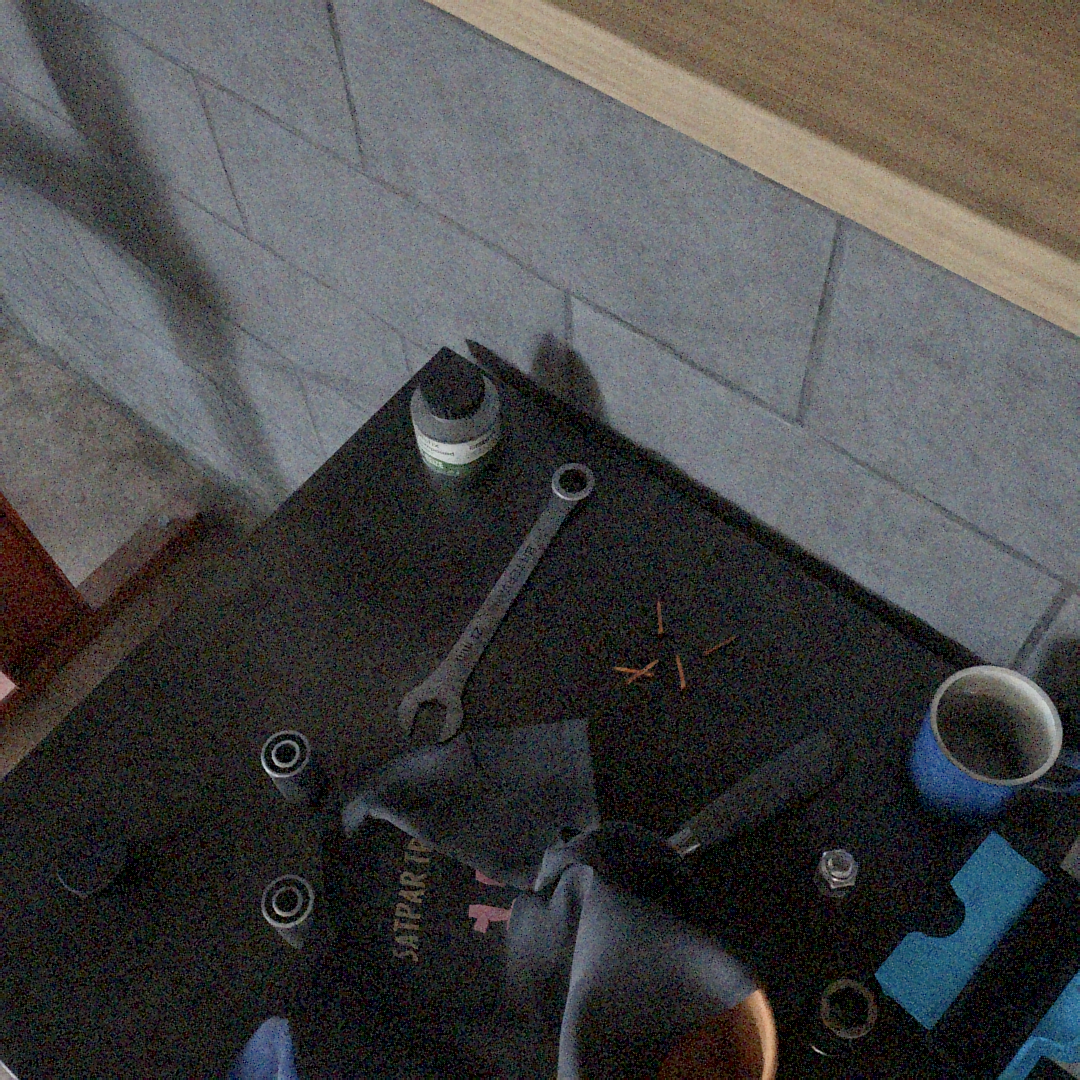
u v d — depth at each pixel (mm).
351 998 842
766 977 832
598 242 891
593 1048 742
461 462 1024
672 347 925
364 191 1058
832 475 909
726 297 841
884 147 332
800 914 864
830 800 901
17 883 901
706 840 872
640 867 857
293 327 1378
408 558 1013
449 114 897
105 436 2169
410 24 852
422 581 1003
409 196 1016
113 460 2144
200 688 967
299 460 1708
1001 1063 794
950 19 354
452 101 884
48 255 1784
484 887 880
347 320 1271
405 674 965
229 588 1008
